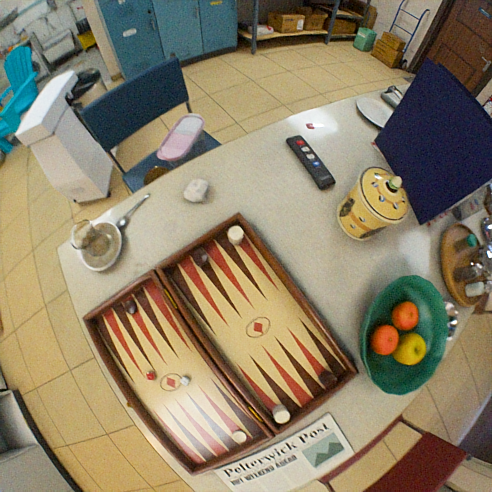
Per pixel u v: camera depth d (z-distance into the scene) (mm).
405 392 282
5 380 816
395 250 448
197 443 306
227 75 1759
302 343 378
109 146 661
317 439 309
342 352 350
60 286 1108
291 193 488
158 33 1319
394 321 372
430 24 1275
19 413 665
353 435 311
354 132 565
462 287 390
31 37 1366
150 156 836
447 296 408
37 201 1310
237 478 276
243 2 1644
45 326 1014
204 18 1384
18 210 1285
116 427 845
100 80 961
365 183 352
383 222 354
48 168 904
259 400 342
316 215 472
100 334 371
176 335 380
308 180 501
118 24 1040
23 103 1399
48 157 847
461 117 252
